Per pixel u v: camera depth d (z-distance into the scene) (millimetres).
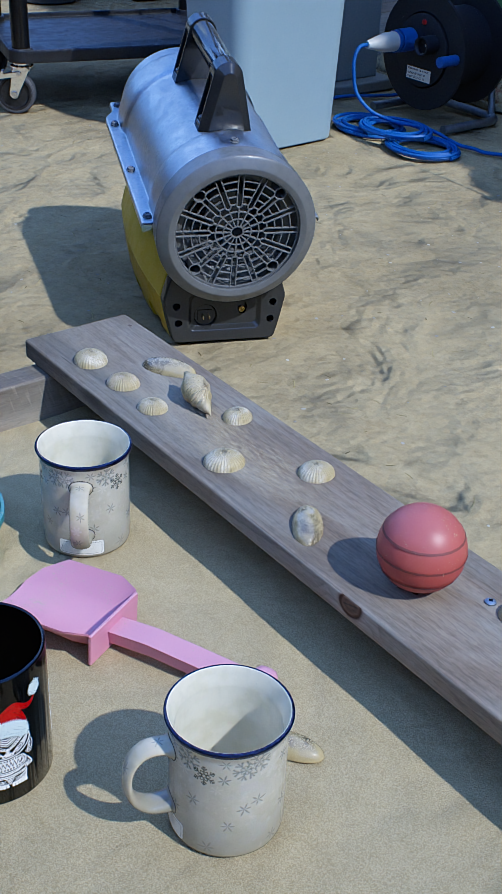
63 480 1034
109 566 1067
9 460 1217
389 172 2658
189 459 1095
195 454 1103
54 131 2825
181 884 775
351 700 929
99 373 1237
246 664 961
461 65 2837
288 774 861
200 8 2606
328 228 2331
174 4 4260
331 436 1626
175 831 804
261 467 1088
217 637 989
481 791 854
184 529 1126
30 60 2870
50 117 2929
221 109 1710
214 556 1087
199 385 1168
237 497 1043
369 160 2726
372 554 976
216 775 751
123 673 948
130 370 1245
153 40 3057
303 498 1045
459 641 884
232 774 750
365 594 930
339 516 1023
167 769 860
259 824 784
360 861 797
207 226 1705
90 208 2376
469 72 2941
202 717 822
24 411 1275
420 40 2879
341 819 827
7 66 3374
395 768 870
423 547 889
